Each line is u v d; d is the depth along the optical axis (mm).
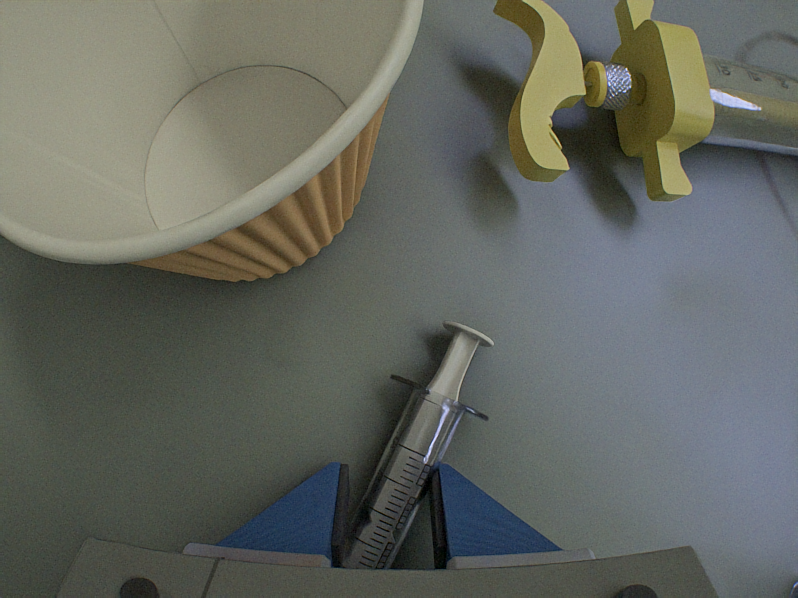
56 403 144
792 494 146
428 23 164
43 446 141
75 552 137
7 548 135
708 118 126
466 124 159
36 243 68
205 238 70
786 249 158
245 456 144
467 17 165
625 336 152
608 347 151
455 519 115
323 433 146
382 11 97
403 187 156
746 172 161
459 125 159
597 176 158
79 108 113
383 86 73
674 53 125
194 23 129
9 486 139
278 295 150
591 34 166
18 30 85
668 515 145
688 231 157
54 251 68
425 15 165
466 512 118
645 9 139
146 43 125
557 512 144
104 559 73
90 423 143
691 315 153
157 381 146
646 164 144
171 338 148
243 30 138
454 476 132
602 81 134
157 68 135
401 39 73
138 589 67
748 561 143
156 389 146
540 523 144
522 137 133
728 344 153
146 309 149
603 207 157
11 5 80
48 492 139
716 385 151
